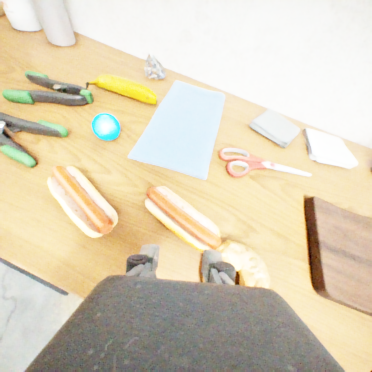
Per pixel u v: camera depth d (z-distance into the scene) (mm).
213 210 291
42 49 461
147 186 294
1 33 468
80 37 533
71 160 295
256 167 348
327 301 244
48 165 283
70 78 416
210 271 100
